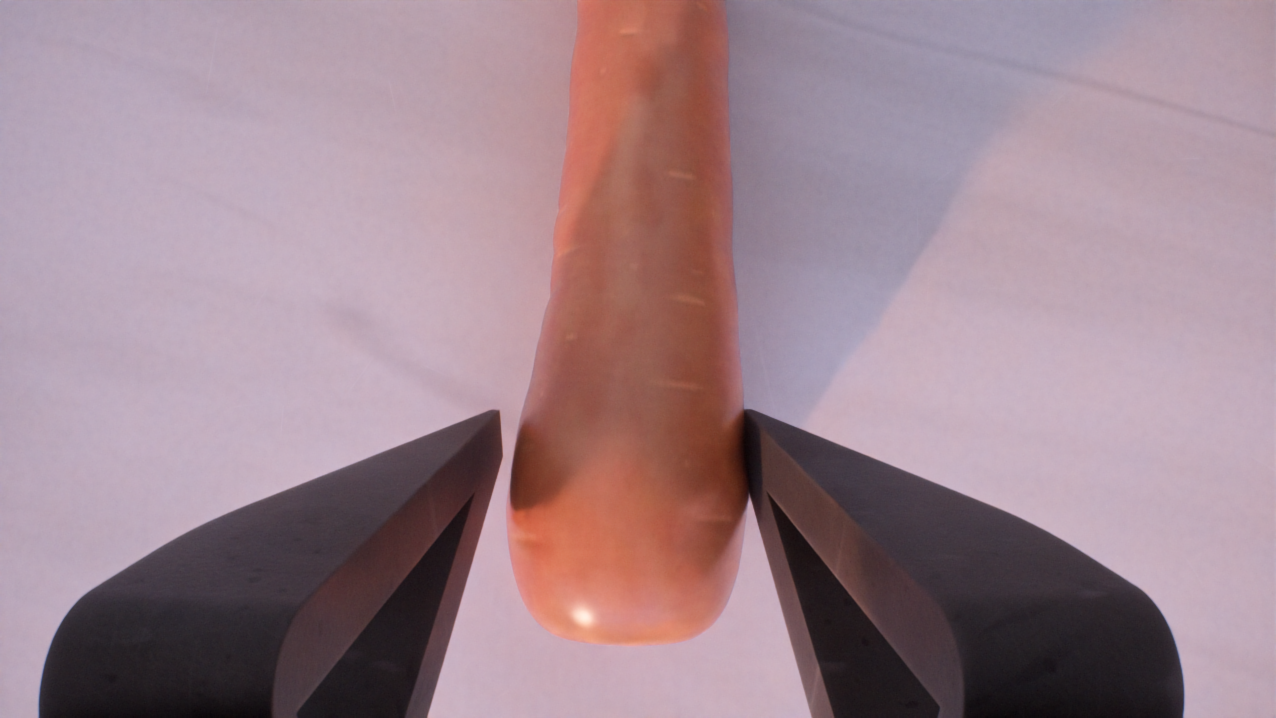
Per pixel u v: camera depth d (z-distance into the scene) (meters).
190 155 0.172
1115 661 0.070
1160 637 0.071
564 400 0.129
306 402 0.165
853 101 0.174
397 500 0.098
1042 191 0.172
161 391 0.166
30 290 0.168
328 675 0.106
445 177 0.172
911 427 0.165
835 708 0.104
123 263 0.169
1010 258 0.170
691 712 0.158
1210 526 0.163
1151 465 0.165
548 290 0.169
